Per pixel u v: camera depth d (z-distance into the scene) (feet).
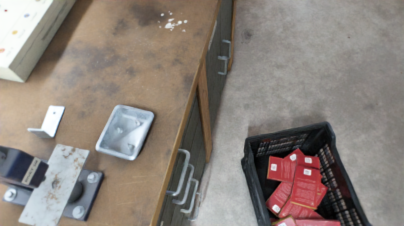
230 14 4.266
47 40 2.279
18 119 1.994
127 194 1.725
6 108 2.040
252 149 4.365
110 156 1.843
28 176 1.223
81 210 1.640
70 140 1.905
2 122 1.988
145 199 1.708
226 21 3.959
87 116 1.986
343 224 4.354
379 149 4.886
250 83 5.605
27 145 1.900
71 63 2.210
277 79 5.627
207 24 2.350
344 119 5.172
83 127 1.947
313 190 4.092
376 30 6.124
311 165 4.352
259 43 6.069
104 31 2.354
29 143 1.906
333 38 6.062
